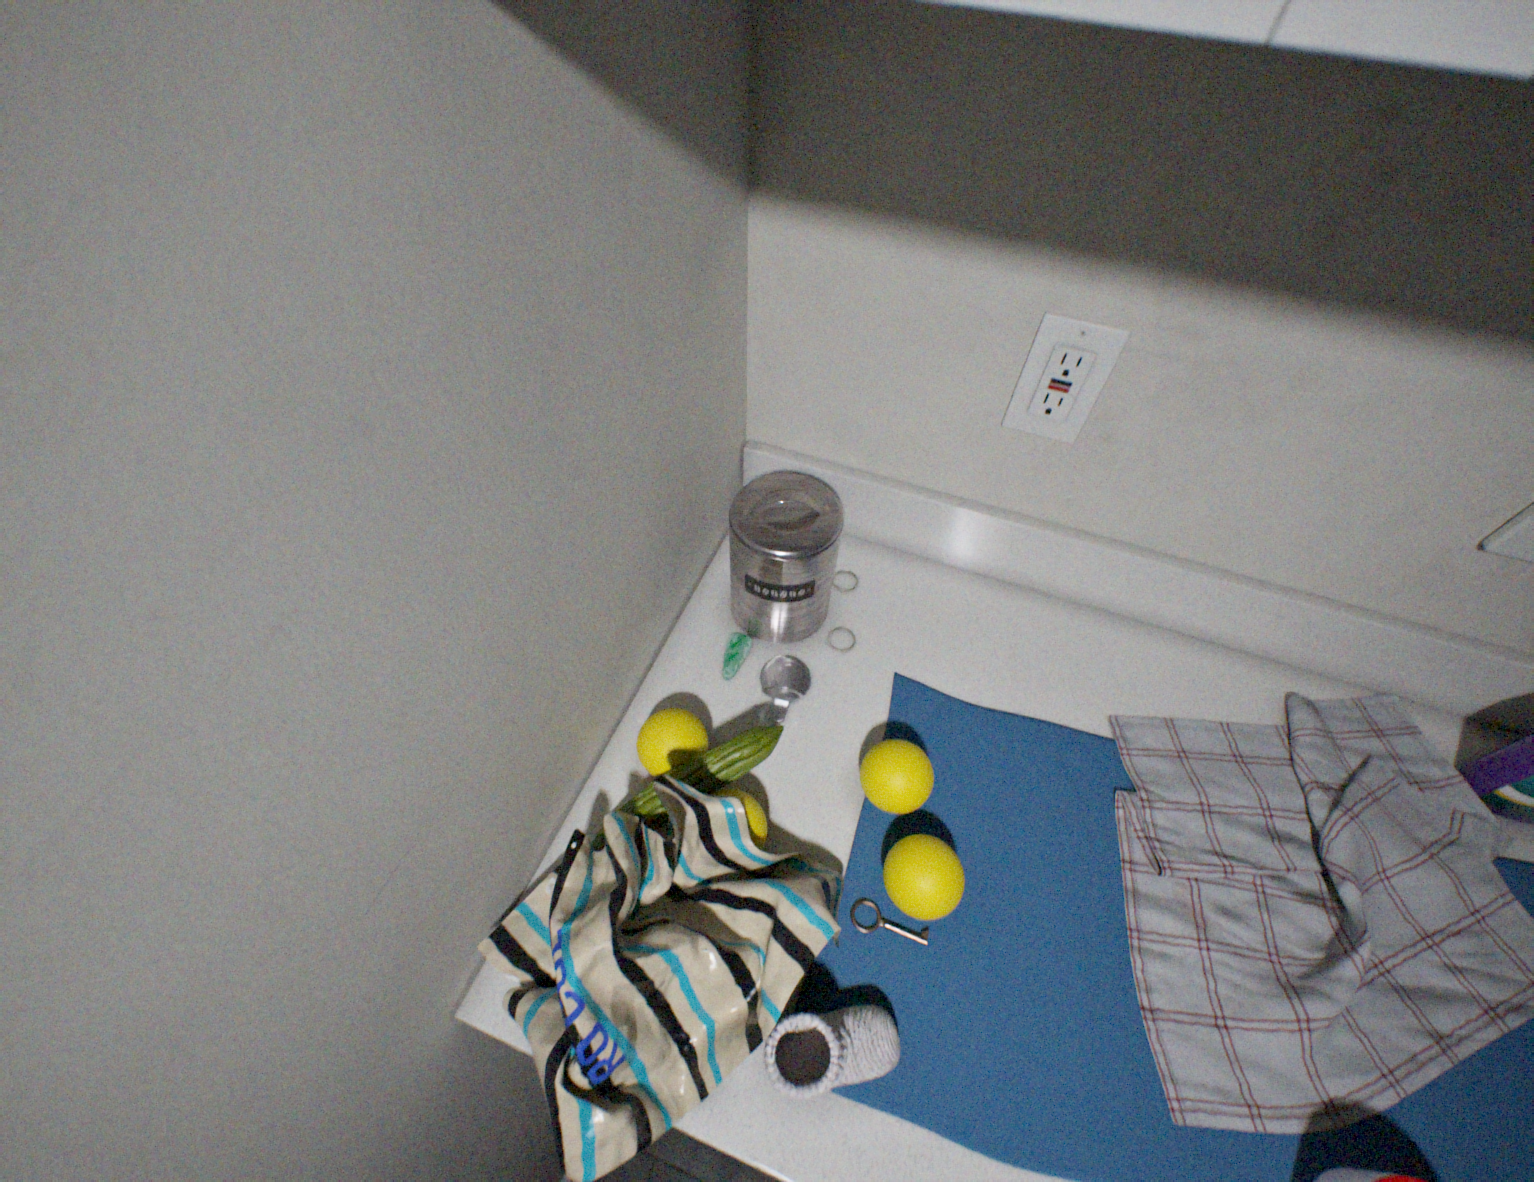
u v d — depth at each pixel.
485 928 0.518
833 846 0.584
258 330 0.218
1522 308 0.434
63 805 0.207
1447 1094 0.489
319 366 0.242
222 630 0.238
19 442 0.171
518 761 0.484
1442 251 0.427
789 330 0.642
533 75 0.296
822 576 0.635
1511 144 0.382
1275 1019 0.503
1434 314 0.453
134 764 0.224
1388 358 0.482
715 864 0.534
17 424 0.169
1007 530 0.706
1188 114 0.422
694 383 0.574
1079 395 0.581
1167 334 0.523
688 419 0.587
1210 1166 0.461
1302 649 0.684
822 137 0.506
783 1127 0.469
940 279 0.554
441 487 0.321
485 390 0.329
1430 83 0.375
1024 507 0.700
